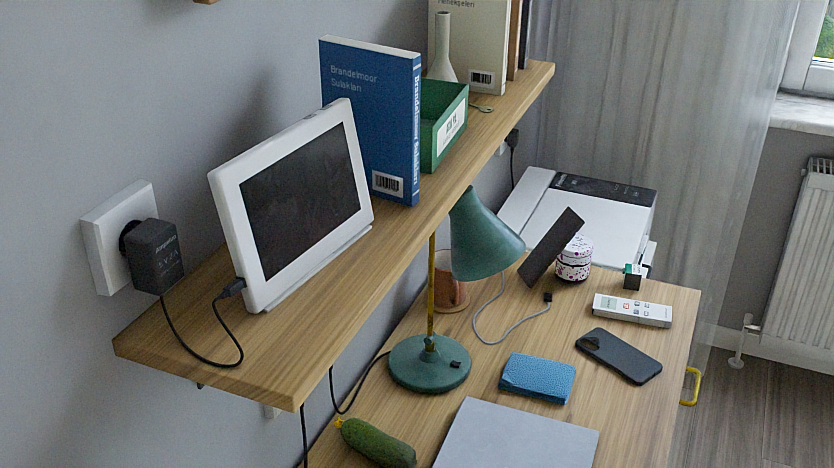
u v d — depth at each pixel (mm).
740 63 2023
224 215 794
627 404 1390
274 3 962
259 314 849
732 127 2326
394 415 1364
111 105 744
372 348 1524
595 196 2064
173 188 856
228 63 901
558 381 1412
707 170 2180
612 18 2095
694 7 2005
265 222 836
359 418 1358
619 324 1577
